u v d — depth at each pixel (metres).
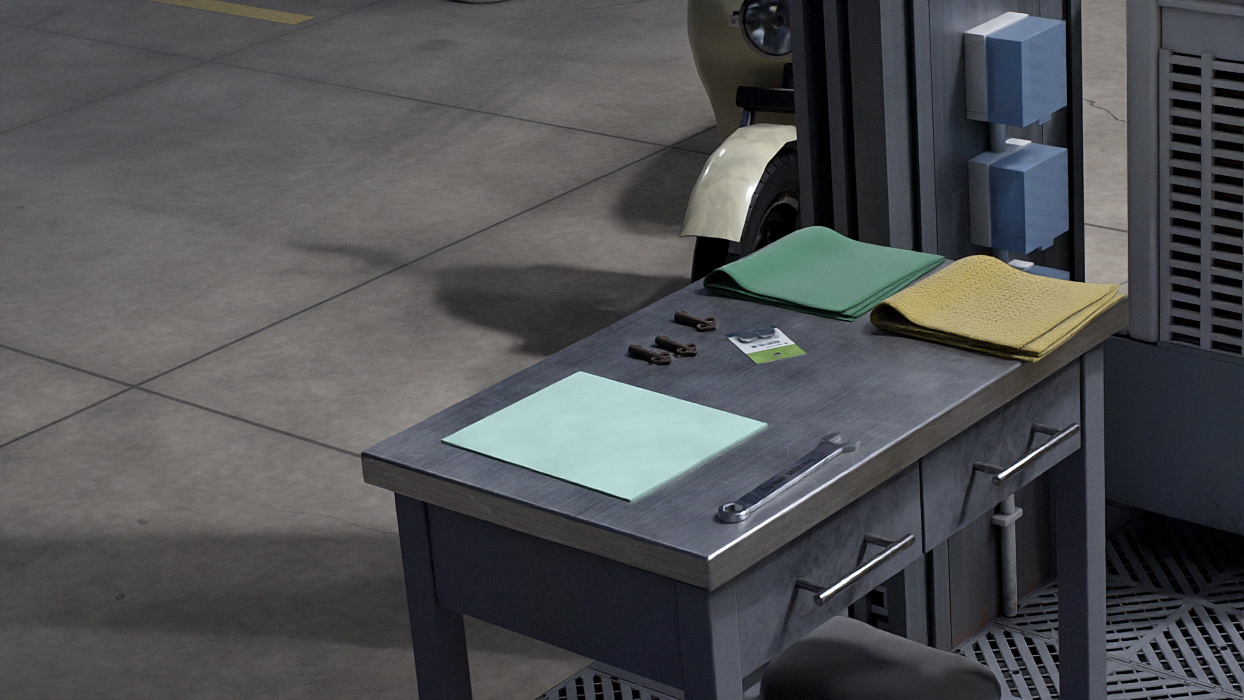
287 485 4.291
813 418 2.606
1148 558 3.826
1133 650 3.584
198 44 6.852
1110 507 3.986
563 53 6.506
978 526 3.616
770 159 4.241
